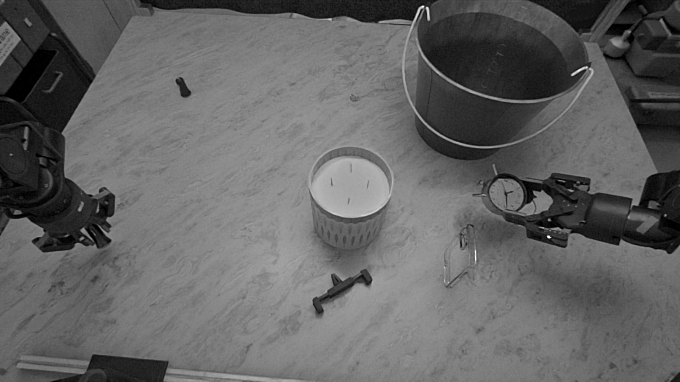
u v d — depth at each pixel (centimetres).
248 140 83.6
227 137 84.0
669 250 44.7
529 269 68.3
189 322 62.7
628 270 68.4
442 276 67.5
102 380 45.6
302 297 65.2
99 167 79.2
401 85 93.4
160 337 61.4
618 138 85.2
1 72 133.1
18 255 68.6
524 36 76.3
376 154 63.5
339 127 85.9
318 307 61.9
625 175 79.7
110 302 64.3
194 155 81.2
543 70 74.6
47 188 45.4
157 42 101.3
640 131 191.3
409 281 66.9
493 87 87.2
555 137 85.1
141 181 77.5
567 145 83.9
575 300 65.4
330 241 68.6
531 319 63.6
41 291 65.1
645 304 65.1
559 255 69.8
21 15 140.1
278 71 95.7
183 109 88.3
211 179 78.0
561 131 86.1
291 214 73.8
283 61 97.7
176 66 96.3
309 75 95.0
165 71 95.2
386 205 59.8
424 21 71.2
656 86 180.5
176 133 84.4
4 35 133.4
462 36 80.7
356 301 64.9
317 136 84.4
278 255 69.2
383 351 60.7
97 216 60.0
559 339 61.9
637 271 68.3
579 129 86.4
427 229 72.4
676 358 60.5
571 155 82.4
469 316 63.8
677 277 67.8
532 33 74.8
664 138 189.0
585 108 90.0
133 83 92.8
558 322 63.4
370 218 59.4
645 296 65.9
